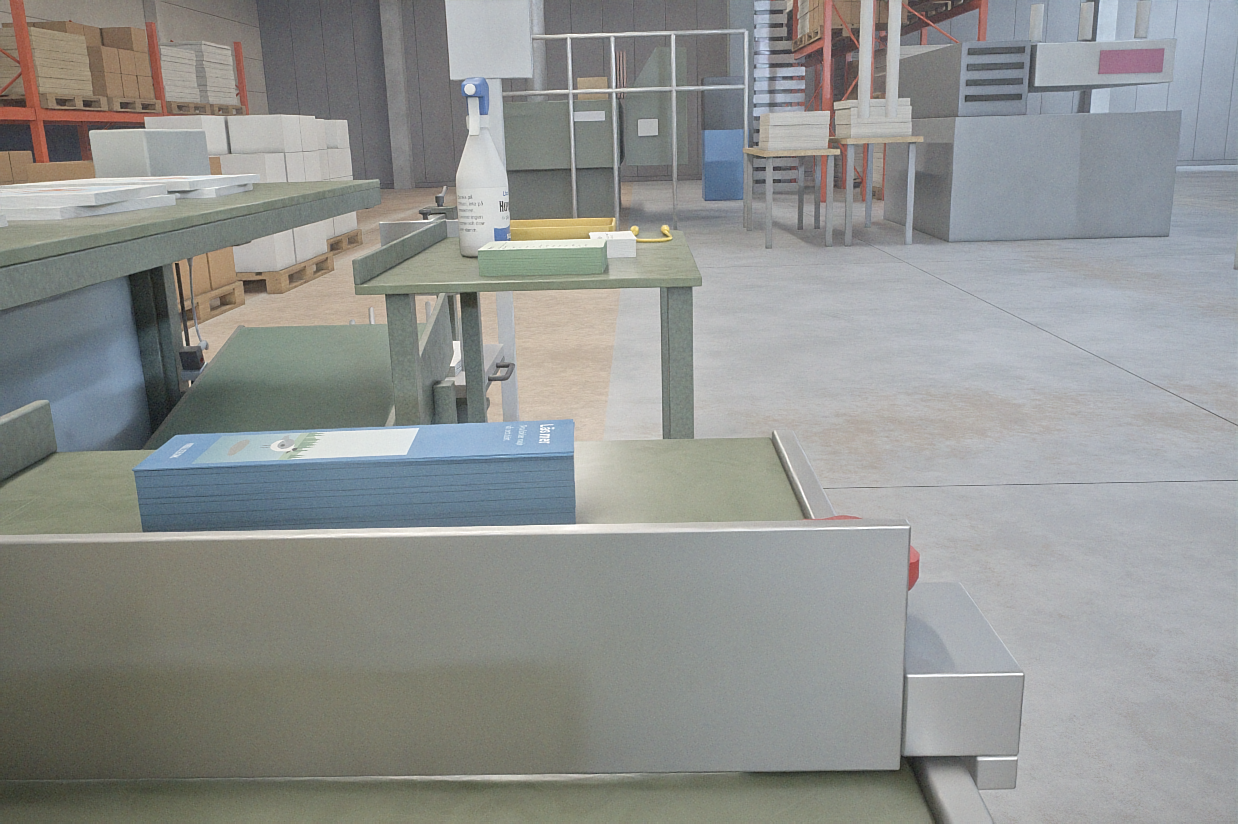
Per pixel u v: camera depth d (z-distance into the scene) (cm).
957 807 25.0
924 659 26.8
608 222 168.1
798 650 26.0
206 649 26.4
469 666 26.3
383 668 26.4
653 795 26.5
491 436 45.4
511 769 27.0
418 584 25.8
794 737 26.6
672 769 26.9
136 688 26.7
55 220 95.5
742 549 25.3
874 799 26.1
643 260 136.1
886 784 26.6
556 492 43.4
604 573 25.6
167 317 173.7
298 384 166.5
